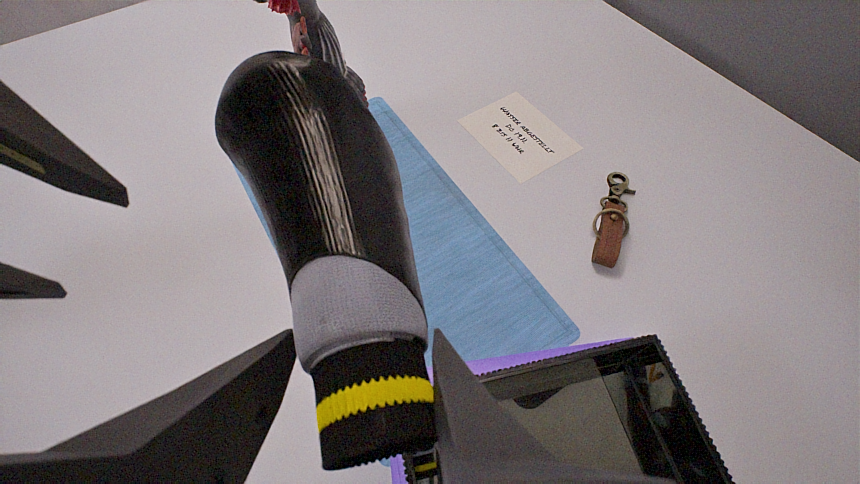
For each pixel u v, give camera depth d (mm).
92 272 432
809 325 381
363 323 110
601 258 400
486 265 420
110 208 475
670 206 455
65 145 95
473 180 481
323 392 110
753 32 701
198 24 664
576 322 389
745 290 401
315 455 337
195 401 84
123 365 380
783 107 698
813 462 324
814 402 347
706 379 359
